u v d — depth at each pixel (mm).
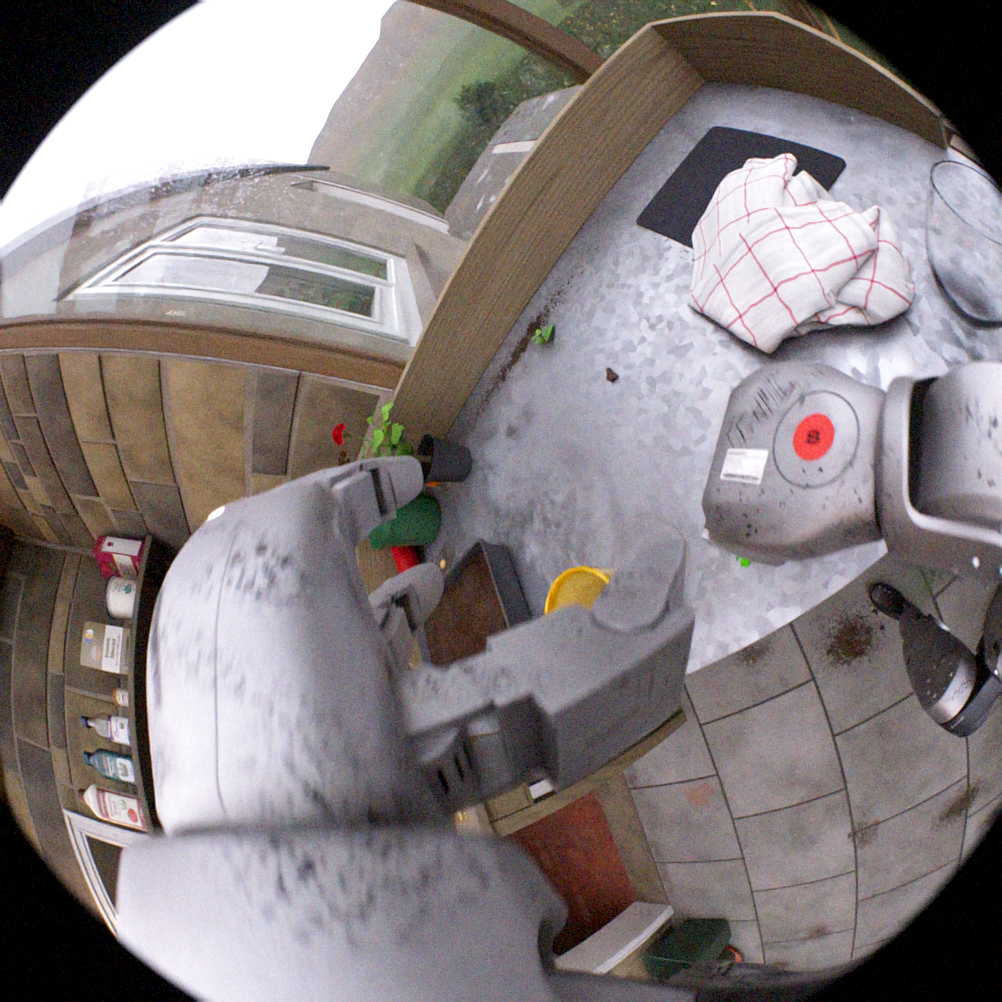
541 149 310
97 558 508
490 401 596
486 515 570
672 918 623
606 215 386
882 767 347
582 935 900
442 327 525
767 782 661
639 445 342
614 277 376
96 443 387
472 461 626
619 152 320
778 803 592
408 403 631
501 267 463
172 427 485
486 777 51
